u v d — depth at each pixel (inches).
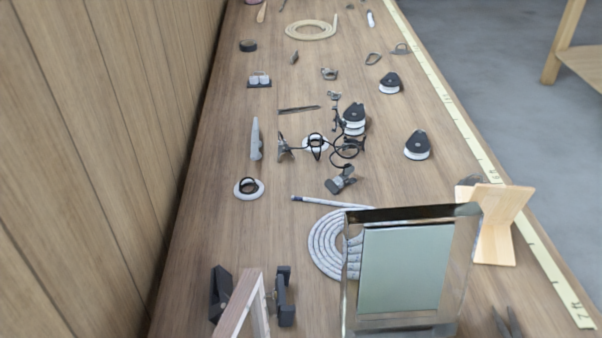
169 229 32.35
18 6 15.44
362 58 50.90
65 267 17.60
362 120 37.88
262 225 30.59
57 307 16.90
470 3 154.39
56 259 16.97
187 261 28.31
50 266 16.54
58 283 17.04
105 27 22.72
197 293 26.38
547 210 74.80
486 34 133.11
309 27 58.75
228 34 57.65
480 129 94.12
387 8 63.45
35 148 15.95
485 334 23.84
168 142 33.24
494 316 24.30
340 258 27.81
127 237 24.18
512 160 85.58
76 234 18.59
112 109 23.02
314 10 63.74
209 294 24.86
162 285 26.91
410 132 38.92
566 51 102.49
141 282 26.02
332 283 26.65
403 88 45.12
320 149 34.83
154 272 28.48
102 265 20.92
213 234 30.07
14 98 14.91
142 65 28.19
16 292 14.51
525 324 24.24
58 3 18.15
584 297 25.48
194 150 37.75
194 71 44.00
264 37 56.55
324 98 44.02
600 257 66.85
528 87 107.44
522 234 29.30
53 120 17.25
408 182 33.69
